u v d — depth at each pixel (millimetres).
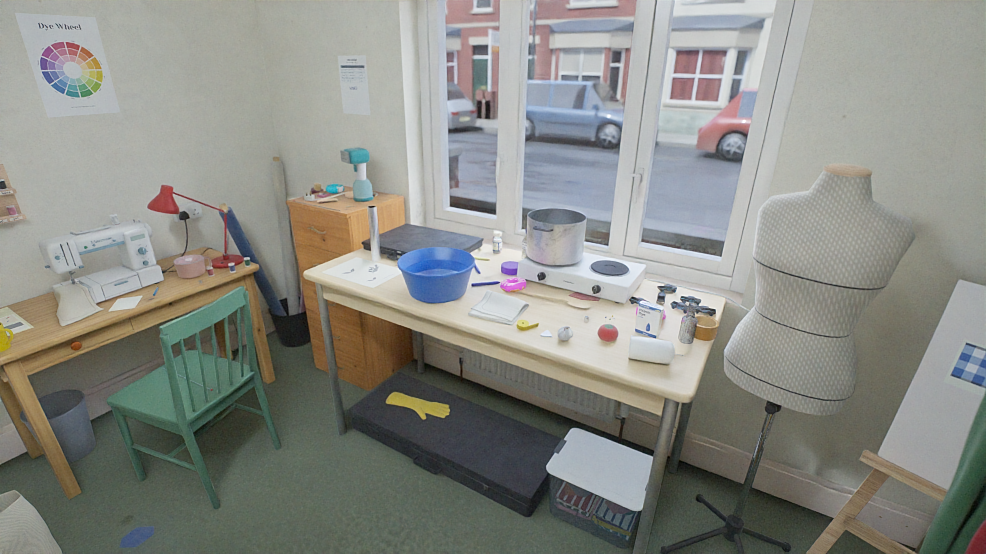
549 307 1749
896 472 1314
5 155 1972
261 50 2834
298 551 1809
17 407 2111
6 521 1526
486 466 2062
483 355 2597
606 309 1738
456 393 2719
